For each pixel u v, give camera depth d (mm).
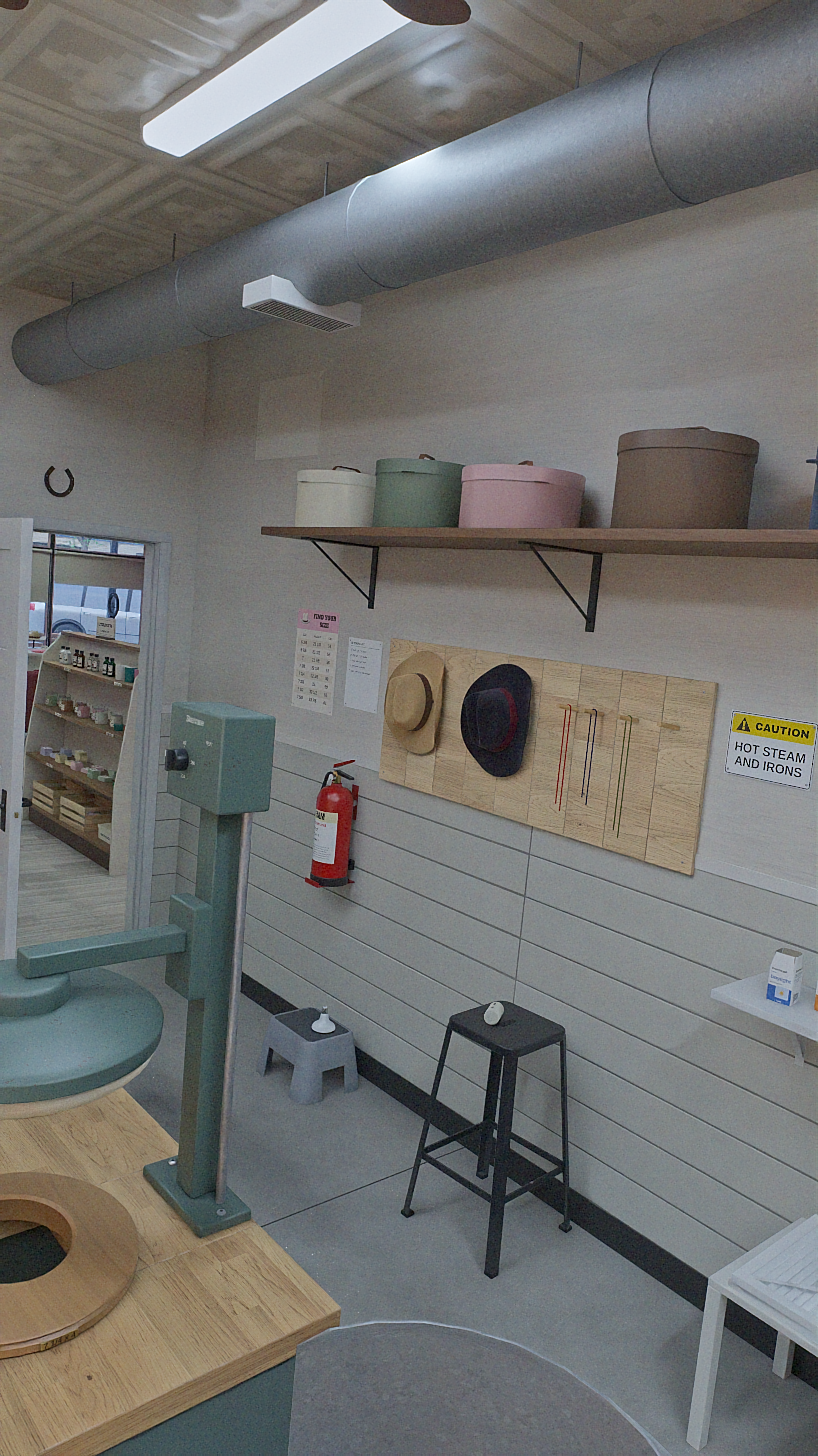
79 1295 1463
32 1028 1426
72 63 2311
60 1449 1258
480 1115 3456
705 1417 2306
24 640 3501
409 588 3716
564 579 3141
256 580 4533
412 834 3716
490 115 2386
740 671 2675
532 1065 3266
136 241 3497
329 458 4091
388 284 2525
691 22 1936
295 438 4276
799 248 2533
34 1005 1455
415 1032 3718
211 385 4823
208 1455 1427
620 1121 2996
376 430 3853
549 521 2843
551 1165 3209
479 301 3414
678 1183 2842
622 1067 2987
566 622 3137
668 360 2836
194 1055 1726
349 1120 3628
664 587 2856
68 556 15584
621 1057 2990
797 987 2400
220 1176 1730
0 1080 1314
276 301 2694
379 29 1945
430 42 2093
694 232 2766
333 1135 3518
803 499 2533
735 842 2693
